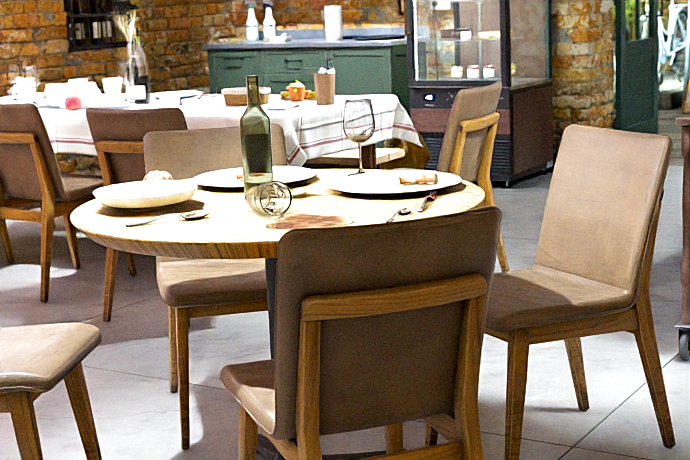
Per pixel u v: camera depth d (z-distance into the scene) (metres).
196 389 3.984
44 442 3.569
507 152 7.489
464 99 4.766
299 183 3.246
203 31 8.955
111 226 2.758
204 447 3.471
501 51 7.344
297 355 2.237
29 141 5.123
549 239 3.437
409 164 7.235
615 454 3.282
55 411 3.834
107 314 4.839
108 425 3.686
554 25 7.928
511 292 3.202
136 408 3.827
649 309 3.203
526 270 3.446
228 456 3.395
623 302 3.115
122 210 2.959
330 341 2.241
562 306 3.029
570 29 7.879
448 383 2.390
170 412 3.776
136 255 6.097
